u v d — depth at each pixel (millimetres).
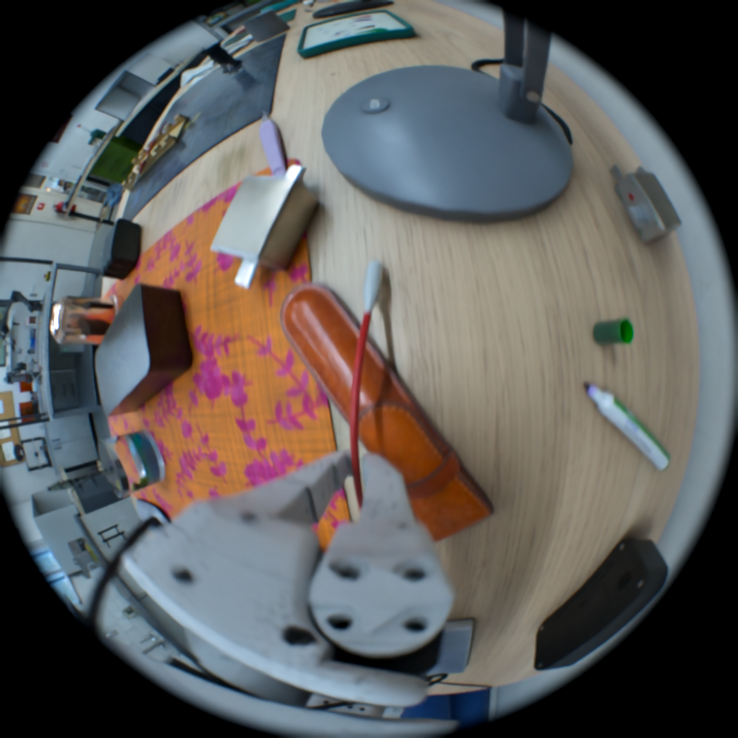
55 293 1425
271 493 71
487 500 120
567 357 108
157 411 193
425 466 115
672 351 77
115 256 167
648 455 79
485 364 121
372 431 120
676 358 75
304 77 141
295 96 144
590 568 94
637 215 68
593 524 99
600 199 89
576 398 107
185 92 217
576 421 107
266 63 153
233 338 159
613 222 88
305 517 74
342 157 118
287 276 146
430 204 110
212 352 165
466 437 125
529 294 113
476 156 93
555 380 111
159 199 196
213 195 167
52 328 118
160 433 194
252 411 157
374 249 134
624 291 92
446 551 129
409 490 116
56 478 1198
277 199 114
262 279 151
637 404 91
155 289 148
